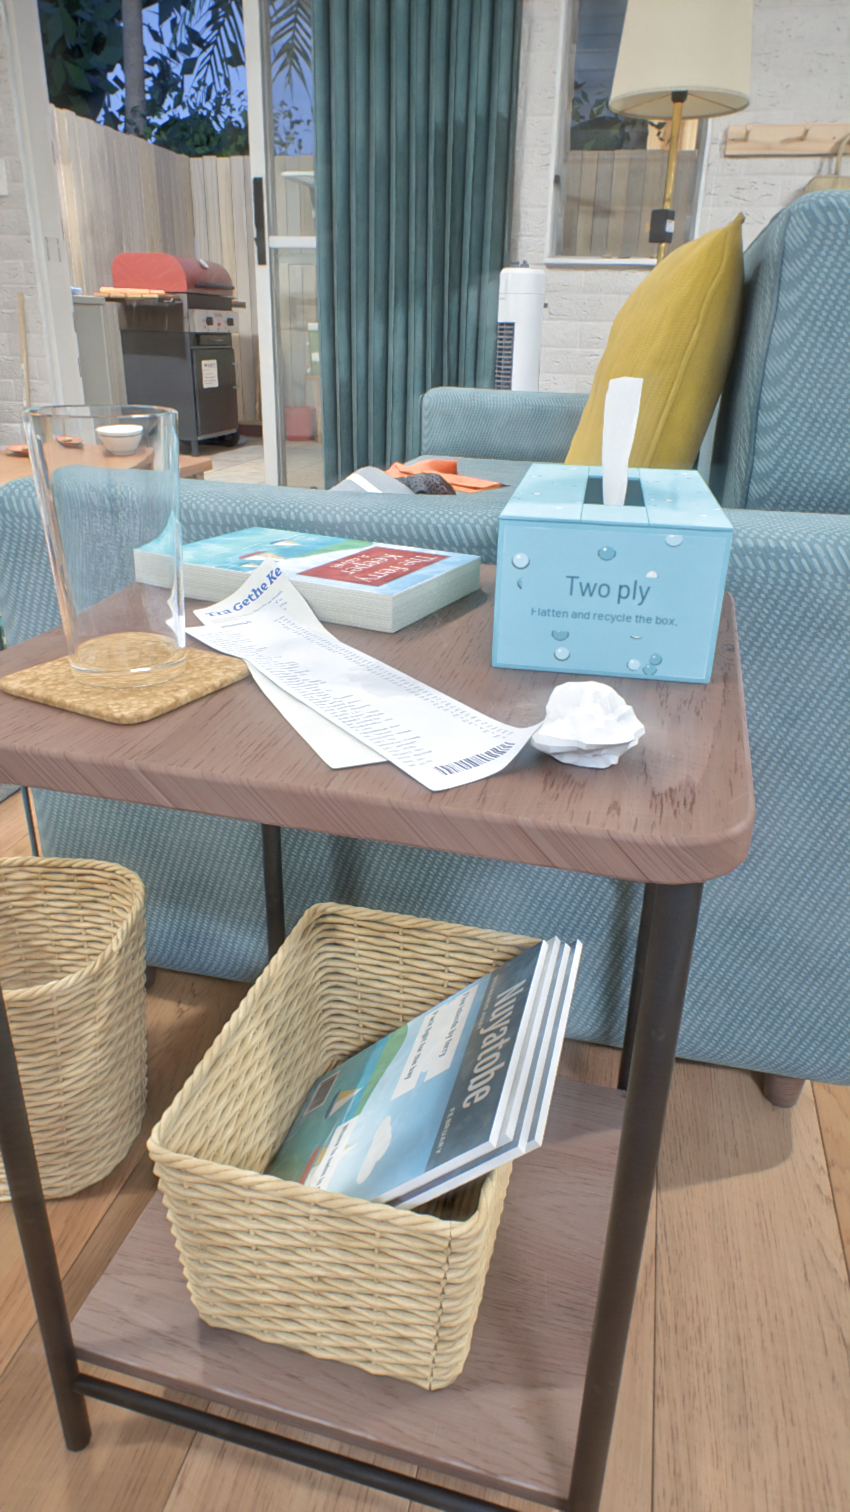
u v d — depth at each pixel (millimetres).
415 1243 551
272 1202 573
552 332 3309
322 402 3487
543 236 3199
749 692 760
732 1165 908
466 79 3008
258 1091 742
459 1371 619
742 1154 921
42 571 866
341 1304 600
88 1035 793
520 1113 575
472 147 3063
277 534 714
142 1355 637
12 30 3348
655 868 347
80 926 939
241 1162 722
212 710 447
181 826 946
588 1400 501
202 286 5411
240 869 951
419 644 549
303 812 378
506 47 2943
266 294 3516
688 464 902
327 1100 797
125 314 5471
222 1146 688
